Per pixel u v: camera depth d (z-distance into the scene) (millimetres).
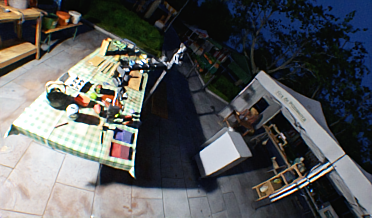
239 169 2767
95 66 1077
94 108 758
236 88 6958
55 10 1245
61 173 727
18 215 314
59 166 750
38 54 1076
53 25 1144
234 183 2259
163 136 2053
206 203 1536
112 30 3412
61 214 515
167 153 1844
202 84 5915
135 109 1091
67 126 559
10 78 708
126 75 732
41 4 1625
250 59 8597
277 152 7100
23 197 394
